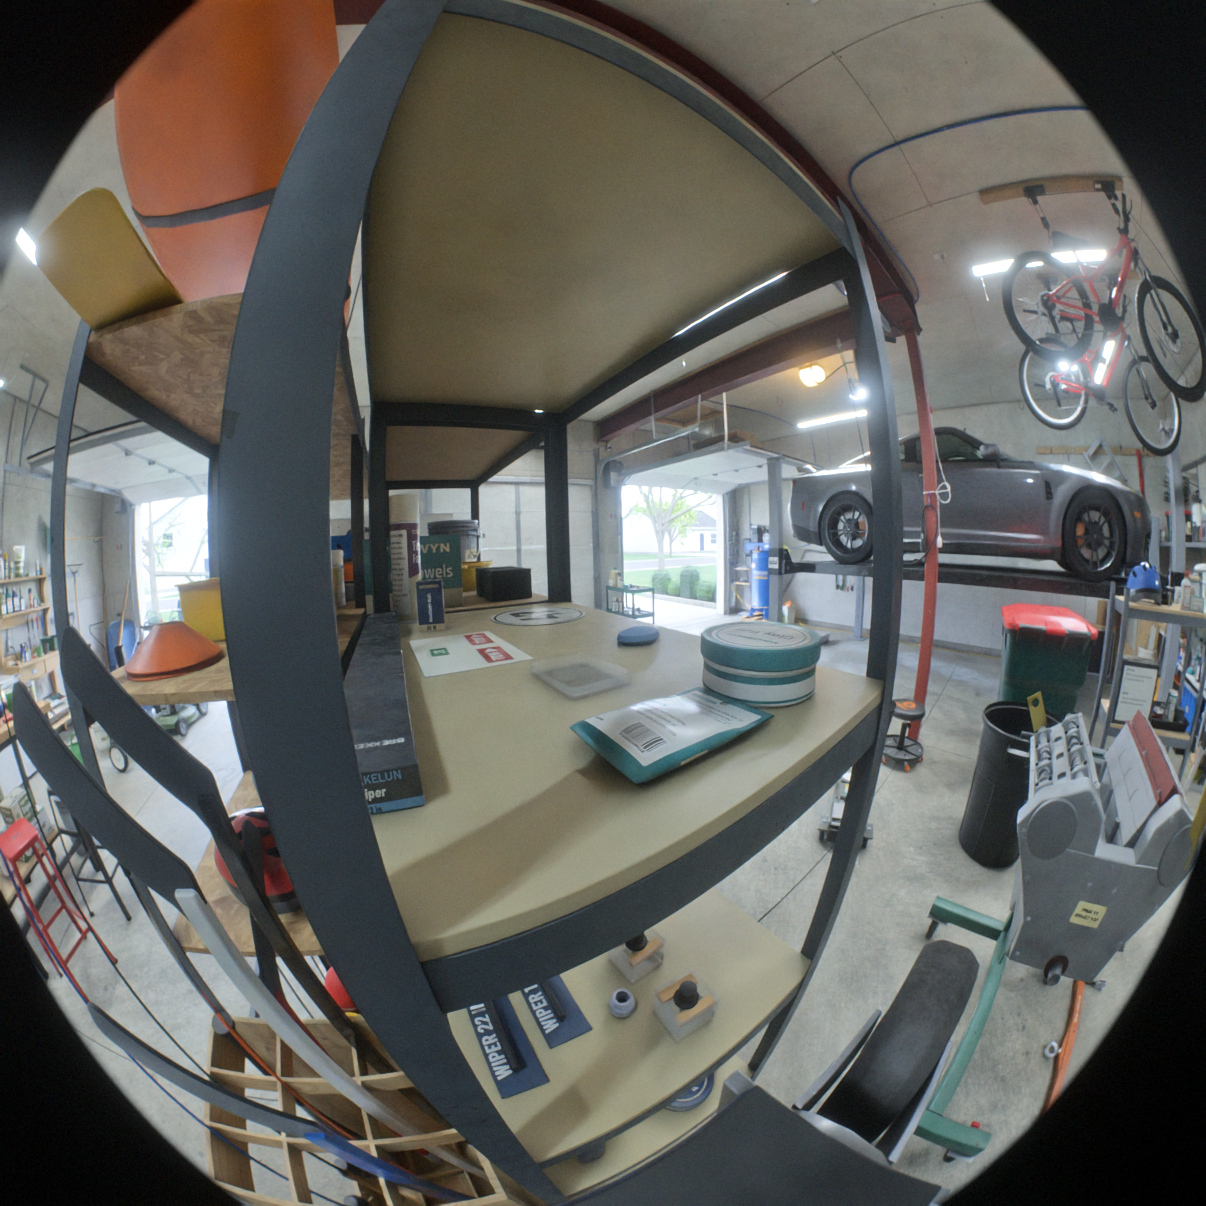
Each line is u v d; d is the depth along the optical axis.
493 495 5.527
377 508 0.755
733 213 0.287
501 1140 0.119
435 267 0.358
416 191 0.239
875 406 0.312
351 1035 0.297
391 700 0.276
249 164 0.344
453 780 0.221
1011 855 0.913
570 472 6.188
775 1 0.379
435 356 0.582
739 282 0.405
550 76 0.146
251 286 0.066
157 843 0.143
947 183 0.890
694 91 0.151
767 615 7.096
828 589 6.365
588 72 0.145
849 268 0.296
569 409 0.906
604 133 0.204
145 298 0.189
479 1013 0.329
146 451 1.857
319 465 0.085
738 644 0.326
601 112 0.182
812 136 1.038
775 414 5.670
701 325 0.509
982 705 2.539
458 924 0.117
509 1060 0.258
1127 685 0.391
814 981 0.912
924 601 2.290
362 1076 0.258
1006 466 2.061
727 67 0.784
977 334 2.129
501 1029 0.298
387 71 0.066
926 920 0.941
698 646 0.517
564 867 0.153
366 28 0.051
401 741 0.213
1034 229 0.698
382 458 0.751
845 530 3.750
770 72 0.749
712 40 0.659
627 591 5.854
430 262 0.347
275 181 0.441
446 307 0.446
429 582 0.655
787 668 0.295
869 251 1.467
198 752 2.148
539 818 0.189
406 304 0.419
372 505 0.749
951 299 1.853
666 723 0.252
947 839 1.322
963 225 1.103
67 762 0.087
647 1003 0.353
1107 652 0.570
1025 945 0.235
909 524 3.056
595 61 0.135
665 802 0.199
